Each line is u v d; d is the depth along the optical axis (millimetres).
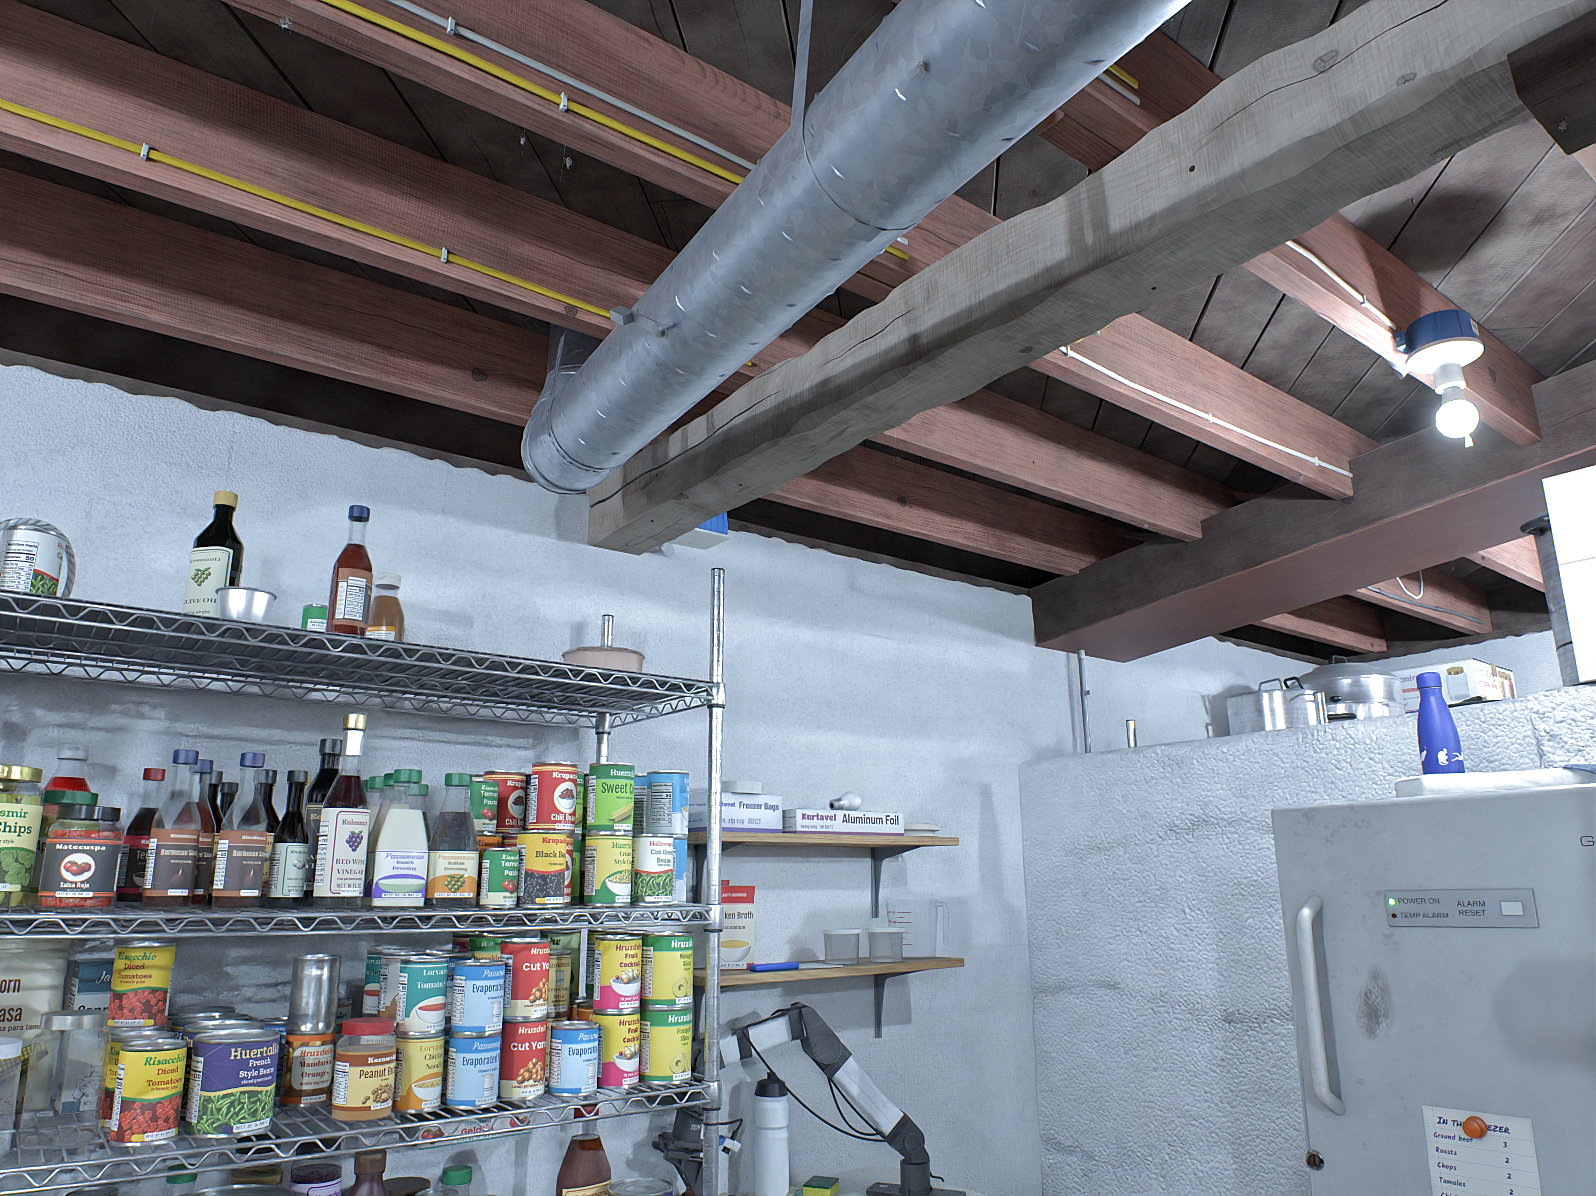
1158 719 3487
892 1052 2520
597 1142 1676
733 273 1123
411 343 1915
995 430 2328
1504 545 3055
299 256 1818
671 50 1355
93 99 1286
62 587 1693
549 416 1659
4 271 1535
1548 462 2133
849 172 933
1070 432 2504
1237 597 2849
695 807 2219
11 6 1247
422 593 2065
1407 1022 1472
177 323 1673
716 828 1769
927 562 3141
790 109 1470
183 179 1334
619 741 2258
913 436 2157
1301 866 1633
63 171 1578
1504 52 928
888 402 1630
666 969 1679
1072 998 2740
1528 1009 1355
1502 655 3815
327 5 1070
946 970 2680
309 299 1815
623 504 2201
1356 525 2442
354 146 1491
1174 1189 2421
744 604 2542
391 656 1614
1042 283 1338
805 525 2877
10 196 1560
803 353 1951
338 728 1912
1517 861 1395
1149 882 2612
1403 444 2382
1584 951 1315
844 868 2553
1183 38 1348
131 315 1636
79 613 1335
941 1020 2634
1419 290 1866
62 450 1733
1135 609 2904
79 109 1273
